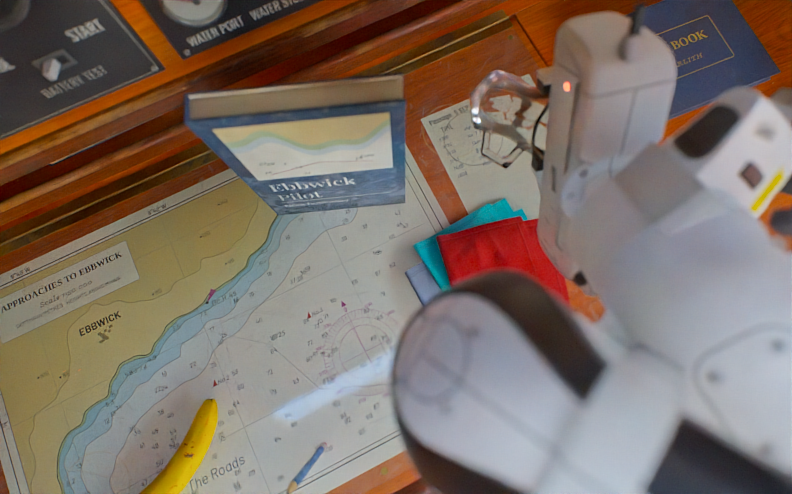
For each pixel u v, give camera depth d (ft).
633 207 0.757
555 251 1.220
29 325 1.725
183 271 1.760
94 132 1.274
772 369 0.524
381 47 1.896
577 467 0.410
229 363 1.678
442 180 1.823
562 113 0.993
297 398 1.646
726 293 0.594
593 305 1.700
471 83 1.919
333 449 1.604
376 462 1.592
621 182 0.795
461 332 0.558
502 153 1.843
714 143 0.714
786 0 1.978
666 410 0.405
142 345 1.700
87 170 1.765
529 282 0.594
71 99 1.177
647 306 0.695
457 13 1.923
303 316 1.712
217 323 1.712
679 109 1.812
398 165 1.401
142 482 1.593
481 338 0.538
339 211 1.802
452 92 1.911
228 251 1.775
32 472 1.608
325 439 1.612
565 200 0.999
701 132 0.744
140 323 1.718
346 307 1.716
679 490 0.367
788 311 0.546
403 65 1.941
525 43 1.957
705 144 0.730
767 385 0.523
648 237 0.712
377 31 1.985
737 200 0.755
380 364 1.667
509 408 0.485
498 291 0.580
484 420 0.496
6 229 1.814
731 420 0.550
